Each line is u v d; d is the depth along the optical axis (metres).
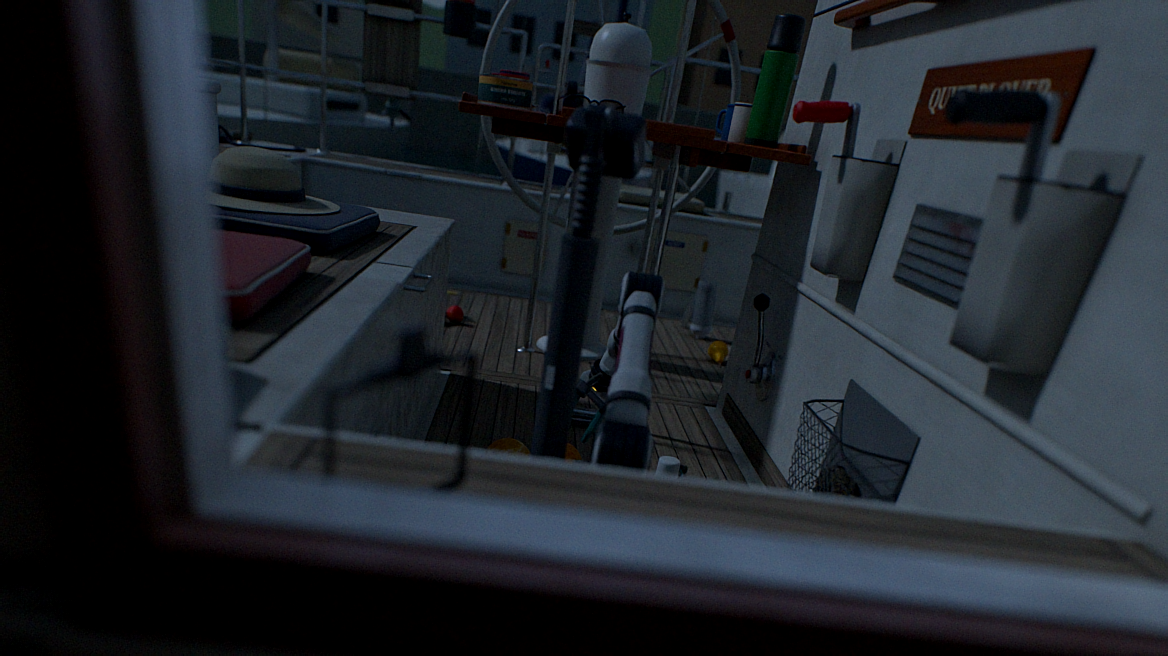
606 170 1.037
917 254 1.261
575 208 1.022
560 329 1.078
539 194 3.377
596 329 2.732
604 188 2.501
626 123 0.994
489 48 2.545
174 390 0.385
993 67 1.108
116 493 0.362
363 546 0.394
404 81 3.576
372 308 1.146
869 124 1.526
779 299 1.928
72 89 0.288
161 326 0.371
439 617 0.393
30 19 0.279
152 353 0.377
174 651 0.395
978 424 1.051
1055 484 0.892
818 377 1.621
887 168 1.378
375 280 1.317
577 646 0.401
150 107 0.330
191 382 0.393
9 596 0.404
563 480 0.690
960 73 1.195
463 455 0.619
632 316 1.233
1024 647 0.401
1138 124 0.835
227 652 0.399
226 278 0.964
